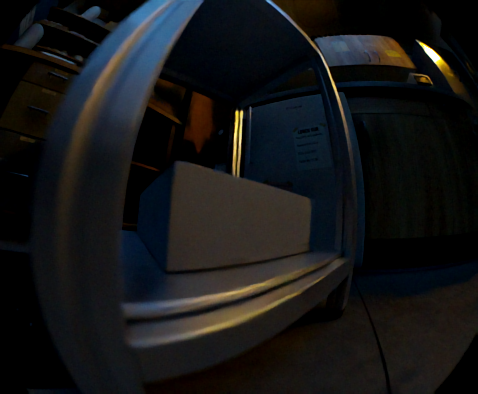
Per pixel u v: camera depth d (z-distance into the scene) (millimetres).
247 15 255
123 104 52
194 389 103
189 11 69
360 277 473
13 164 244
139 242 254
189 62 444
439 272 252
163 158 1028
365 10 537
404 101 404
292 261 205
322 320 253
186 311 89
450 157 260
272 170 727
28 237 386
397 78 633
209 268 154
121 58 52
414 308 165
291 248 240
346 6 634
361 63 709
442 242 303
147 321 69
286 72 433
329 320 248
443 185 297
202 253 150
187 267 139
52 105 364
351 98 574
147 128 1101
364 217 495
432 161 336
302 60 377
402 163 436
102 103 51
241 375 133
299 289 132
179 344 61
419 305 163
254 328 93
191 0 69
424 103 326
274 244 215
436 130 303
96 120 50
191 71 490
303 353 166
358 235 498
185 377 120
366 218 517
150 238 194
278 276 143
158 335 59
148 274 118
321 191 600
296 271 158
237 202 179
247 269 165
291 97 736
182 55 408
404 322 143
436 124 297
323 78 329
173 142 1165
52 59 245
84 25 449
